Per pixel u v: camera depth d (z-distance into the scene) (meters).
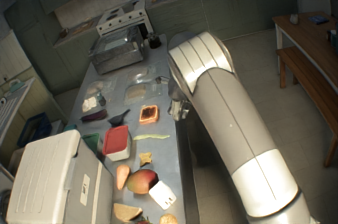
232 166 0.366
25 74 2.660
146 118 1.377
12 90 2.616
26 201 0.720
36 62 3.544
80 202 0.809
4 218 1.578
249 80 2.752
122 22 3.202
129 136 1.344
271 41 3.220
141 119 1.384
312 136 1.931
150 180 0.989
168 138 1.243
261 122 0.367
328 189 1.519
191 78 0.382
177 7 3.155
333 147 1.472
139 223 0.864
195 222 1.542
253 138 0.349
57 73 3.741
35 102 2.979
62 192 0.725
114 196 1.078
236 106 0.361
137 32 1.866
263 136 0.353
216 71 0.373
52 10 3.195
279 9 3.169
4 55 2.415
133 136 1.334
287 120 2.163
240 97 0.367
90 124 1.544
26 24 3.043
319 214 1.412
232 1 3.104
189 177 1.826
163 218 0.891
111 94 1.724
